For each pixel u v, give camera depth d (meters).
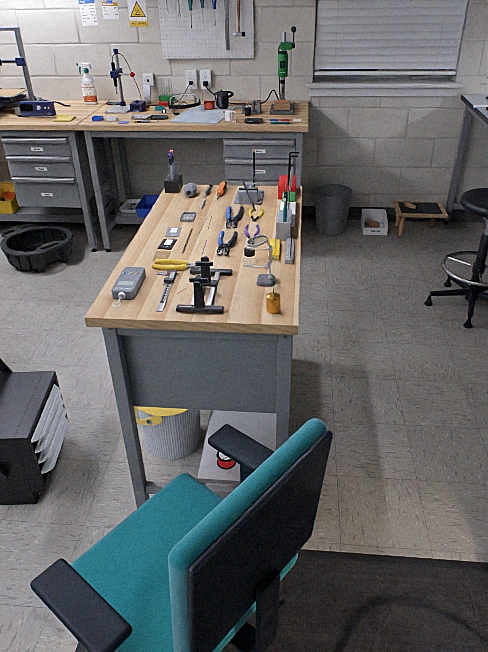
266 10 3.528
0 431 1.913
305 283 3.431
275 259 1.600
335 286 3.393
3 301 3.314
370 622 1.683
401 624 1.676
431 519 1.985
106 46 3.734
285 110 3.484
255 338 1.537
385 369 2.706
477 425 2.375
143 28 3.652
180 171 4.169
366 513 2.011
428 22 3.512
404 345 2.869
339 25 3.557
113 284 1.656
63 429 2.229
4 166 4.275
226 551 0.899
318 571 1.825
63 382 2.667
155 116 3.479
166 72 3.789
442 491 2.087
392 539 1.920
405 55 3.617
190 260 1.779
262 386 1.674
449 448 2.268
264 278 1.644
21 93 3.817
